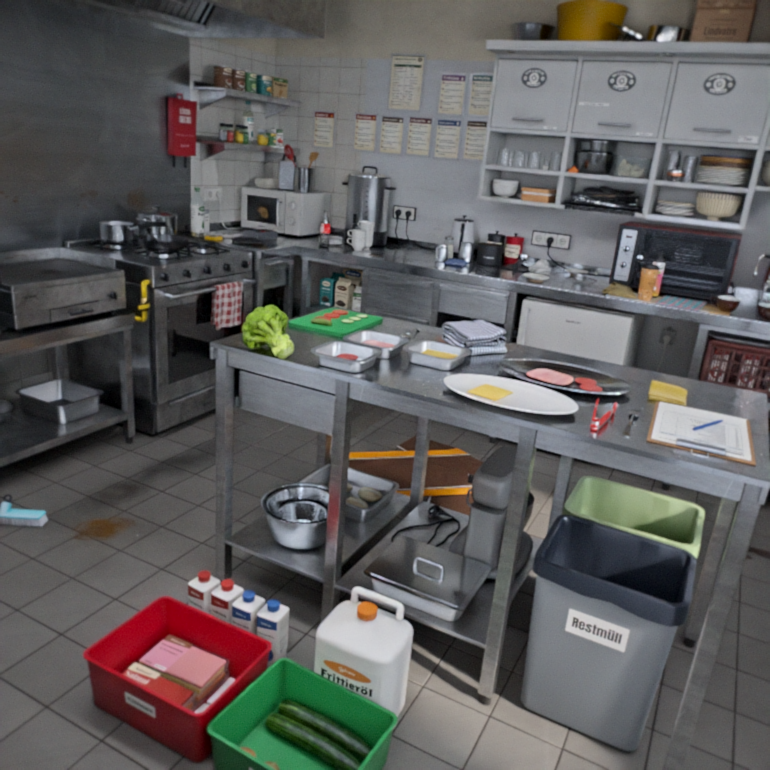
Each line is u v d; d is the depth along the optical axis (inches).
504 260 156.81
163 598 78.44
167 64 145.83
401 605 71.42
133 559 96.19
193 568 95.36
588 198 140.46
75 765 64.55
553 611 69.88
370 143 169.52
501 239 156.05
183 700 70.18
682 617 63.64
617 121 131.89
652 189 132.20
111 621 83.76
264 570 96.30
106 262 122.58
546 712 74.05
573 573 67.07
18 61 117.44
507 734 72.29
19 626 81.61
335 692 69.64
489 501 82.07
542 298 136.98
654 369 151.89
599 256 151.18
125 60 136.36
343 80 168.85
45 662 76.52
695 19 125.17
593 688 70.32
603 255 150.73
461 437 148.02
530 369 79.80
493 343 84.45
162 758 66.06
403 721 72.79
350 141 172.20
